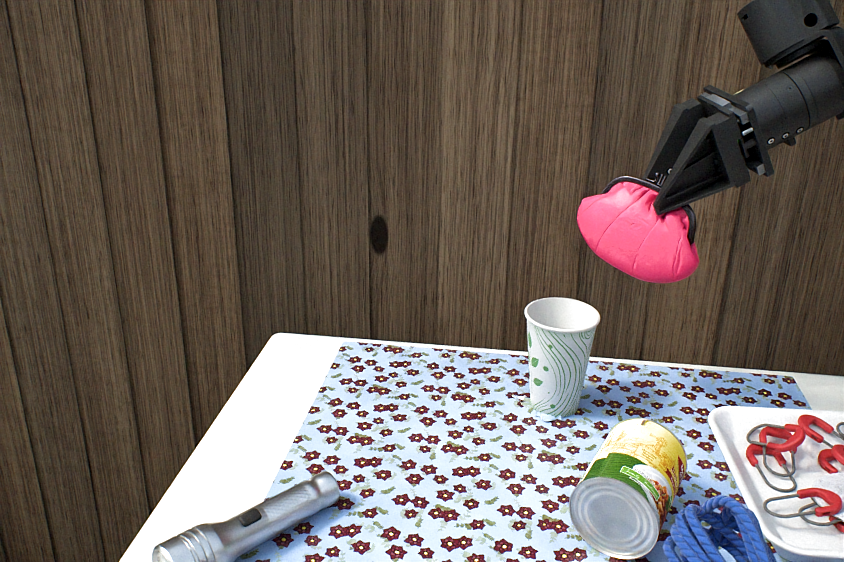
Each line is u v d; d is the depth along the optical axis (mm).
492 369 936
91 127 1050
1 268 1154
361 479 742
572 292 1045
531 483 740
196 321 1142
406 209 1035
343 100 991
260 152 1033
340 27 958
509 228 1026
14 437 1267
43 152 1075
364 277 1077
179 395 1192
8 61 1032
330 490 689
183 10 977
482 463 767
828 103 726
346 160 1019
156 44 998
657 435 688
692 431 823
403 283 1075
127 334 1167
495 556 651
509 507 708
